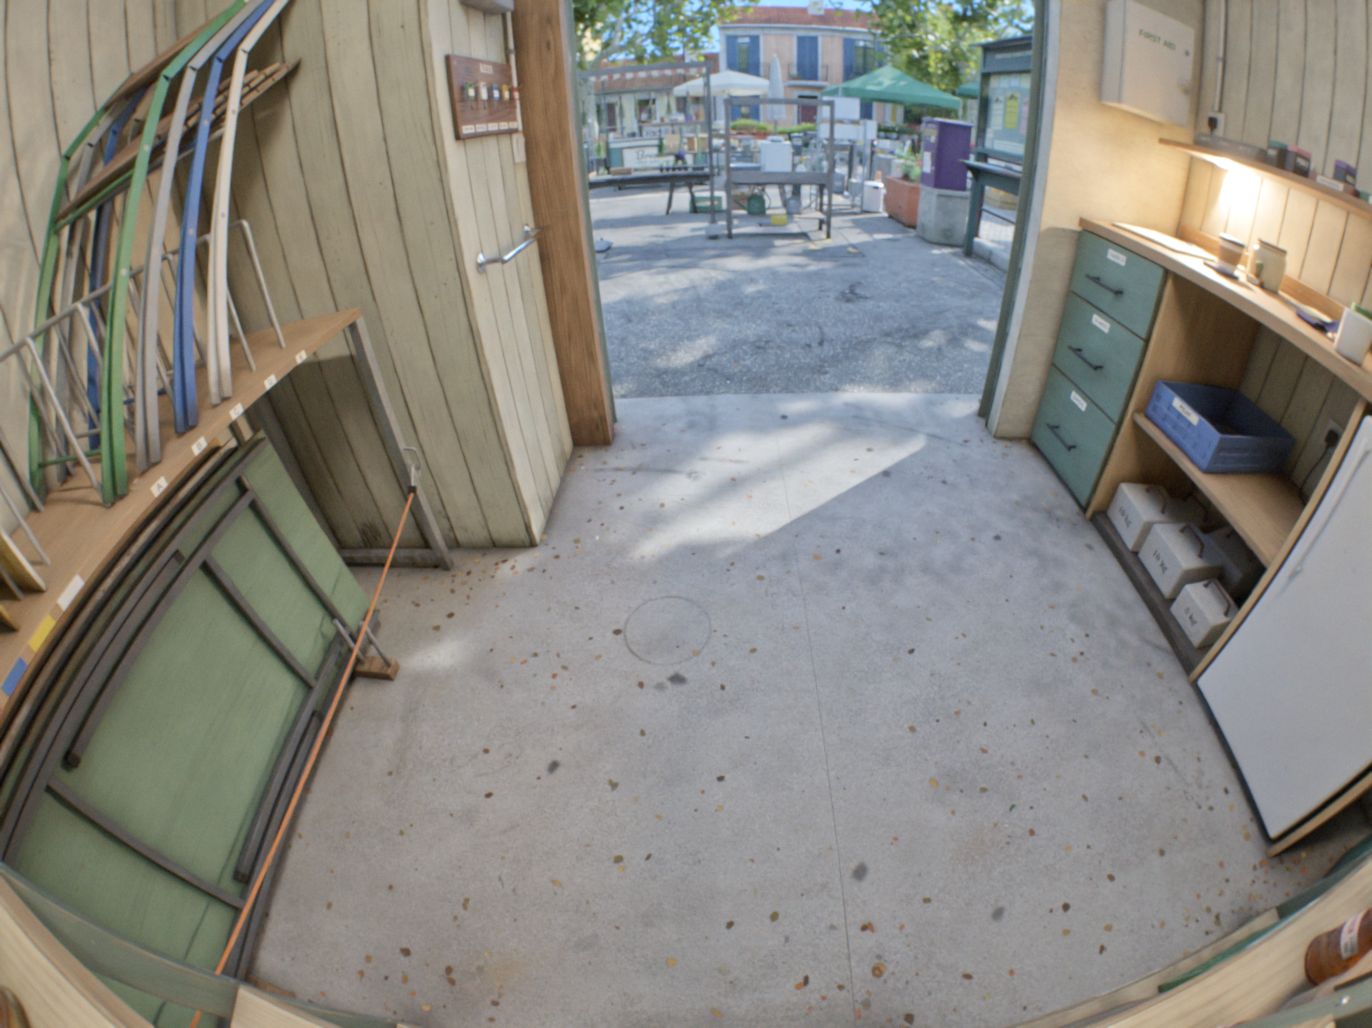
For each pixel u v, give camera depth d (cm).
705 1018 67.6
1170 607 124.2
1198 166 123.1
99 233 56.5
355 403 129.0
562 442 189.2
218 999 26.6
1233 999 25.1
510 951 75.5
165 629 68.1
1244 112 93.7
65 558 40.7
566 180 144.9
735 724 114.5
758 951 77.0
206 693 75.0
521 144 131.2
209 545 79.9
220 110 57.8
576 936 78.9
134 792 51.9
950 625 132.5
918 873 85.8
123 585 60.0
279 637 98.5
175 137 48.4
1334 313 82.3
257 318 111.1
